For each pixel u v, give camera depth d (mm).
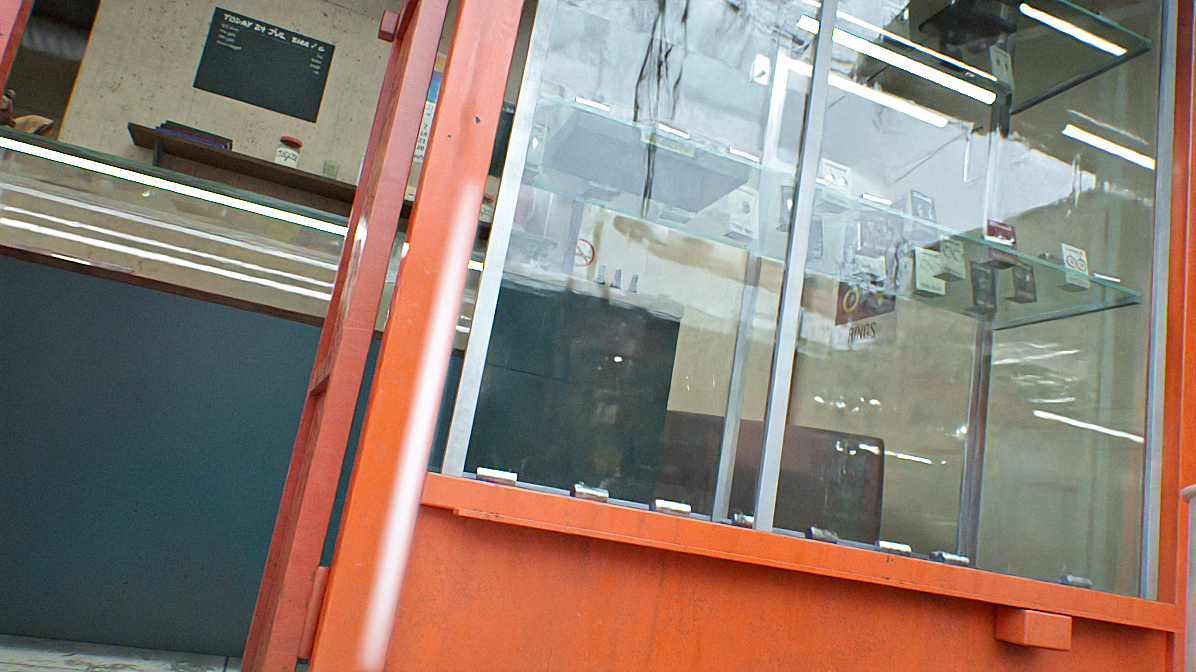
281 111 3203
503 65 894
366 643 772
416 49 914
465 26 885
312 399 1130
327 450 828
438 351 131
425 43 919
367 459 793
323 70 3280
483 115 879
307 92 3247
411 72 909
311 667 769
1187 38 1316
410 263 832
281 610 795
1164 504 1182
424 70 914
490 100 884
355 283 859
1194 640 507
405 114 900
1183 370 1202
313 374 1125
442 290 840
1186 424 1188
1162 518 1180
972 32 1388
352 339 850
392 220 881
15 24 757
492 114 883
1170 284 1249
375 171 1016
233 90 3152
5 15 753
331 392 836
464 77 877
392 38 1245
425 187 847
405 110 901
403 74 910
